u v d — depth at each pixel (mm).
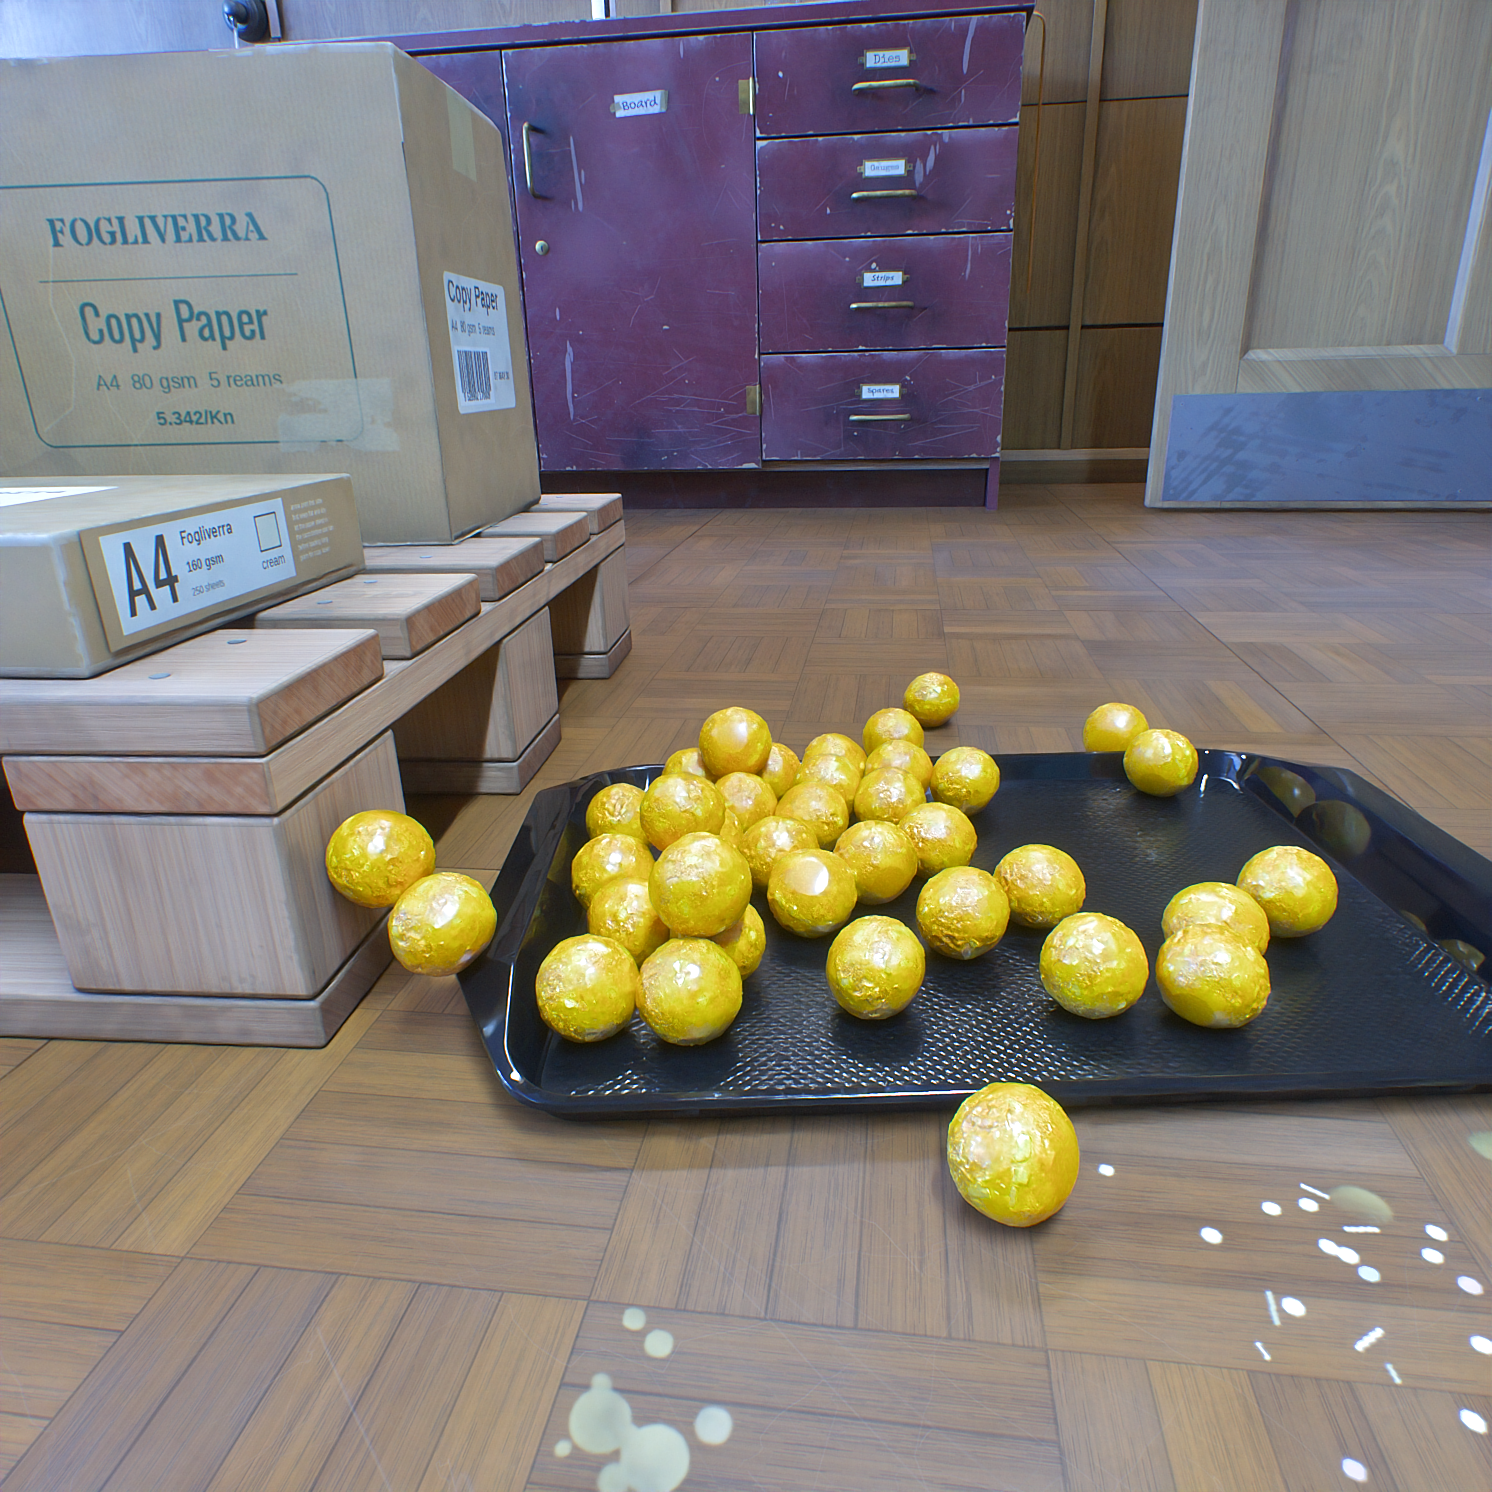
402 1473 240
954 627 1003
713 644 963
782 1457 242
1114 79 1913
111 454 633
